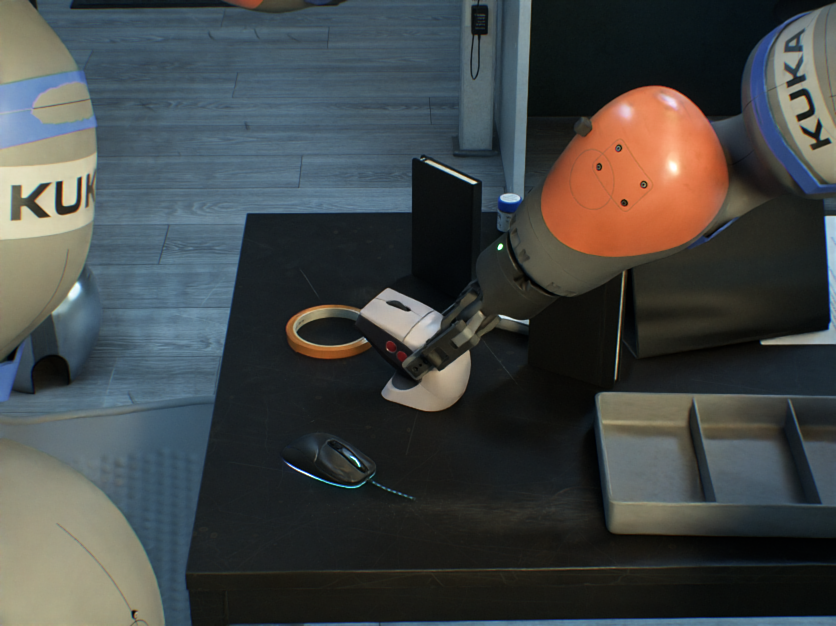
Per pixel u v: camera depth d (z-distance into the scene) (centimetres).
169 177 371.0
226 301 318.1
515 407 147.5
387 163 378.9
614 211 124.2
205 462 139.3
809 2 346.0
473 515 132.7
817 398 142.8
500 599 128.4
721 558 127.8
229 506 133.6
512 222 134.8
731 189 131.0
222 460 139.5
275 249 175.7
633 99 123.2
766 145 114.6
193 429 188.8
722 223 132.7
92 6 480.6
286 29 463.8
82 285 286.3
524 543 129.4
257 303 164.8
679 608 129.4
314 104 412.0
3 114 68.8
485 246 176.7
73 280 75.1
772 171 116.5
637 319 153.8
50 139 70.4
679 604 129.2
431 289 167.7
